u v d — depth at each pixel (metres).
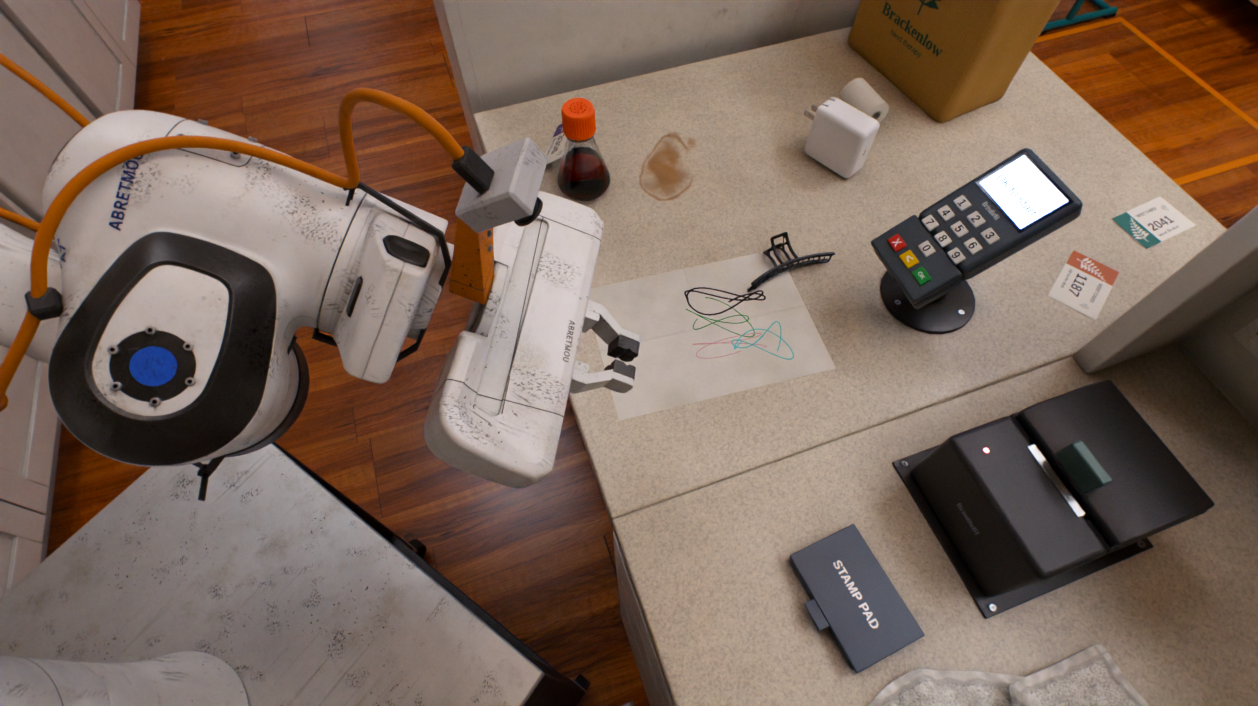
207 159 0.307
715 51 0.954
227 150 0.308
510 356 0.374
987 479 0.501
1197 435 0.618
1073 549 0.473
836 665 0.516
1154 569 0.554
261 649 0.559
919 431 0.621
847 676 0.512
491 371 0.365
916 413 0.631
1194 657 0.518
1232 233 0.487
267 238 0.315
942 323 0.680
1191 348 0.660
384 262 0.293
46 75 1.484
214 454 0.309
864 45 0.909
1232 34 2.162
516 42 0.832
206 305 0.290
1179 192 0.784
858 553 0.547
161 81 2.052
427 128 0.252
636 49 0.904
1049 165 0.809
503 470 0.349
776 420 0.628
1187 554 0.560
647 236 0.750
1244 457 0.607
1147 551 0.562
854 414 0.631
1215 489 0.591
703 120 0.854
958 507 0.535
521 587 1.249
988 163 0.811
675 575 0.553
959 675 0.508
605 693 1.154
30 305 0.283
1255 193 1.784
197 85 2.041
